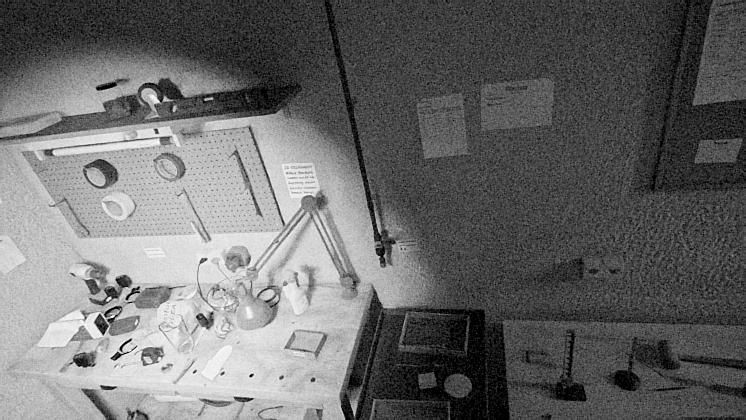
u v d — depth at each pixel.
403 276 1.762
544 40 1.179
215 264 1.872
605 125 1.269
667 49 1.131
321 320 1.681
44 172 1.830
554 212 1.460
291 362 1.526
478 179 1.451
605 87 1.212
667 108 1.205
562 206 1.442
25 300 1.876
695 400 1.294
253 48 1.363
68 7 1.417
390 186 1.538
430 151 1.430
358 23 1.255
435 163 1.451
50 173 1.826
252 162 1.578
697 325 1.514
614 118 1.253
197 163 1.633
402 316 1.733
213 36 1.368
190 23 1.361
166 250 1.977
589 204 1.417
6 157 1.828
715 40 1.088
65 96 1.617
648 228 1.421
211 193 1.701
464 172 1.448
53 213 1.998
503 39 1.199
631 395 1.342
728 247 1.399
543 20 1.153
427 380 1.420
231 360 1.587
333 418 1.533
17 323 1.841
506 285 1.676
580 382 1.349
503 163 1.401
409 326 1.673
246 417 2.116
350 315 1.675
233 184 1.653
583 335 1.564
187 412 2.206
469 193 1.487
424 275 1.736
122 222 1.901
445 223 1.576
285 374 1.485
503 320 1.692
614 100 1.226
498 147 1.374
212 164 1.621
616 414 1.300
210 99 1.299
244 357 1.588
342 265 1.700
